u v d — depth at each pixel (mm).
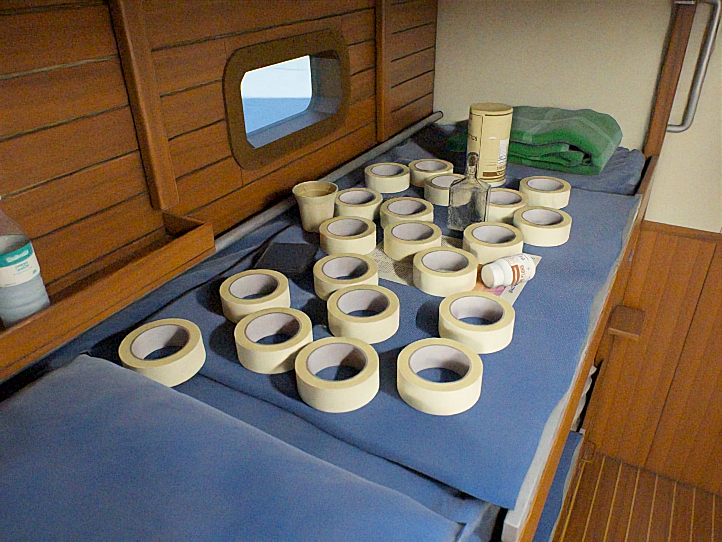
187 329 815
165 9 937
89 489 501
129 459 523
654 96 1640
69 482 506
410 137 1792
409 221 1124
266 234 1186
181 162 1044
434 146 1674
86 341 873
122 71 894
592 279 991
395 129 1779
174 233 1034
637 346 2003
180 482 499
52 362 832
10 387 785
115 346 860
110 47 866
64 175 859
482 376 776
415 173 1379
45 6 770
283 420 715
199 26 1007
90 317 811
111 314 908
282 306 906
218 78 1076
